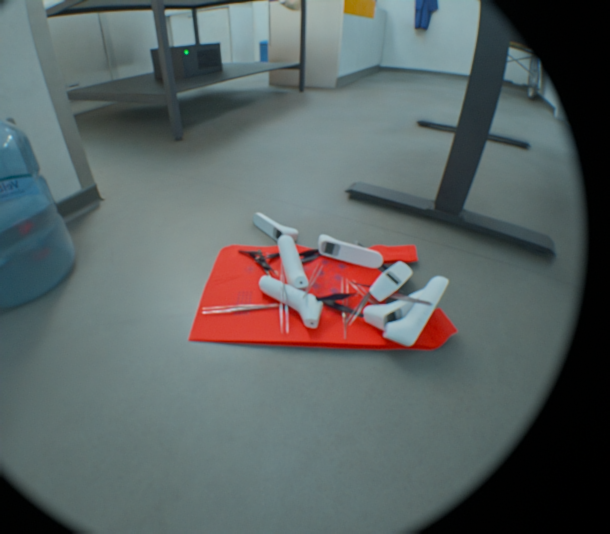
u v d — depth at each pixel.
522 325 0.502
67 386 0.464
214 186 1.055
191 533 0.301
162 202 0.976
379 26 3.243
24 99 0.712
